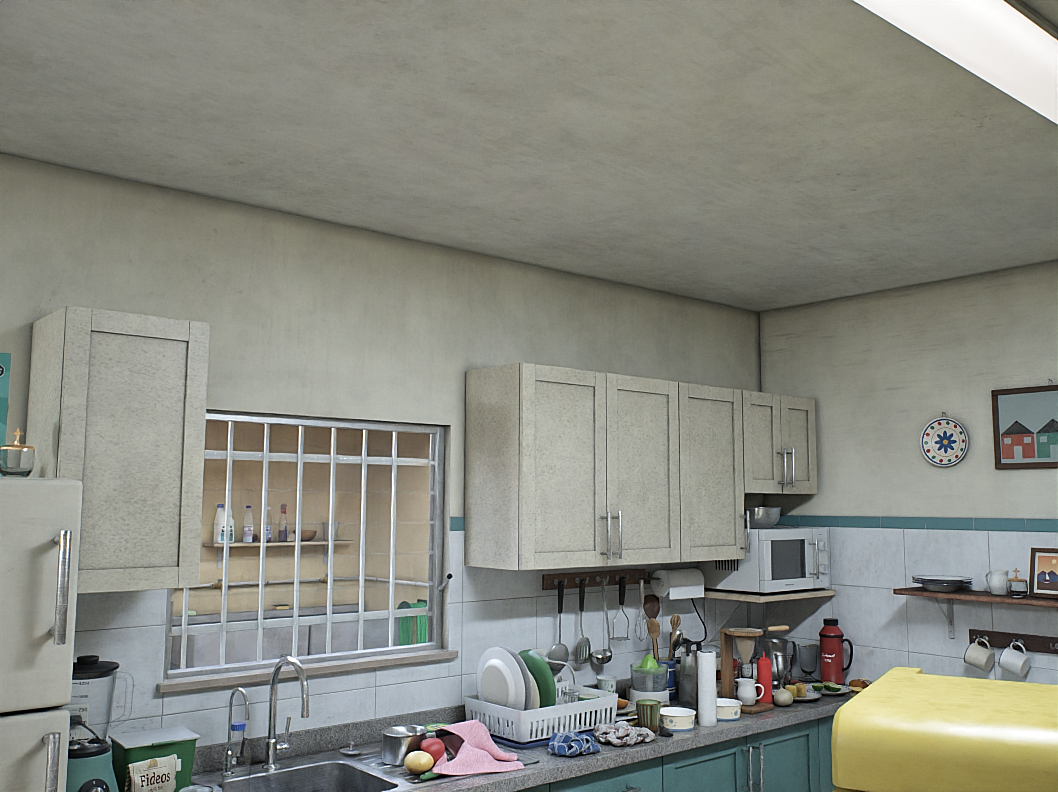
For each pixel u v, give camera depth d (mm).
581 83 2182
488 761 2877
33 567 1947
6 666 1902
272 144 2562
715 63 2080
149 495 2498
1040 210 3104
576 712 3265
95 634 2681
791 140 2517
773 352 4689
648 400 3739
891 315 4237
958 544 3932
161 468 2523
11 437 2594
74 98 2275
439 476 3519
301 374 3157
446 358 3536
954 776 1638
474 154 2629
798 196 2974
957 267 3852
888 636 4128
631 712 3571
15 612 1920
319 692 3098
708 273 3971
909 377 4152
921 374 4113
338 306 3266
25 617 1931
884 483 4202
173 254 2918
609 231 3365
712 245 3541
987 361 3906
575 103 2291
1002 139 2504
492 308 3695
